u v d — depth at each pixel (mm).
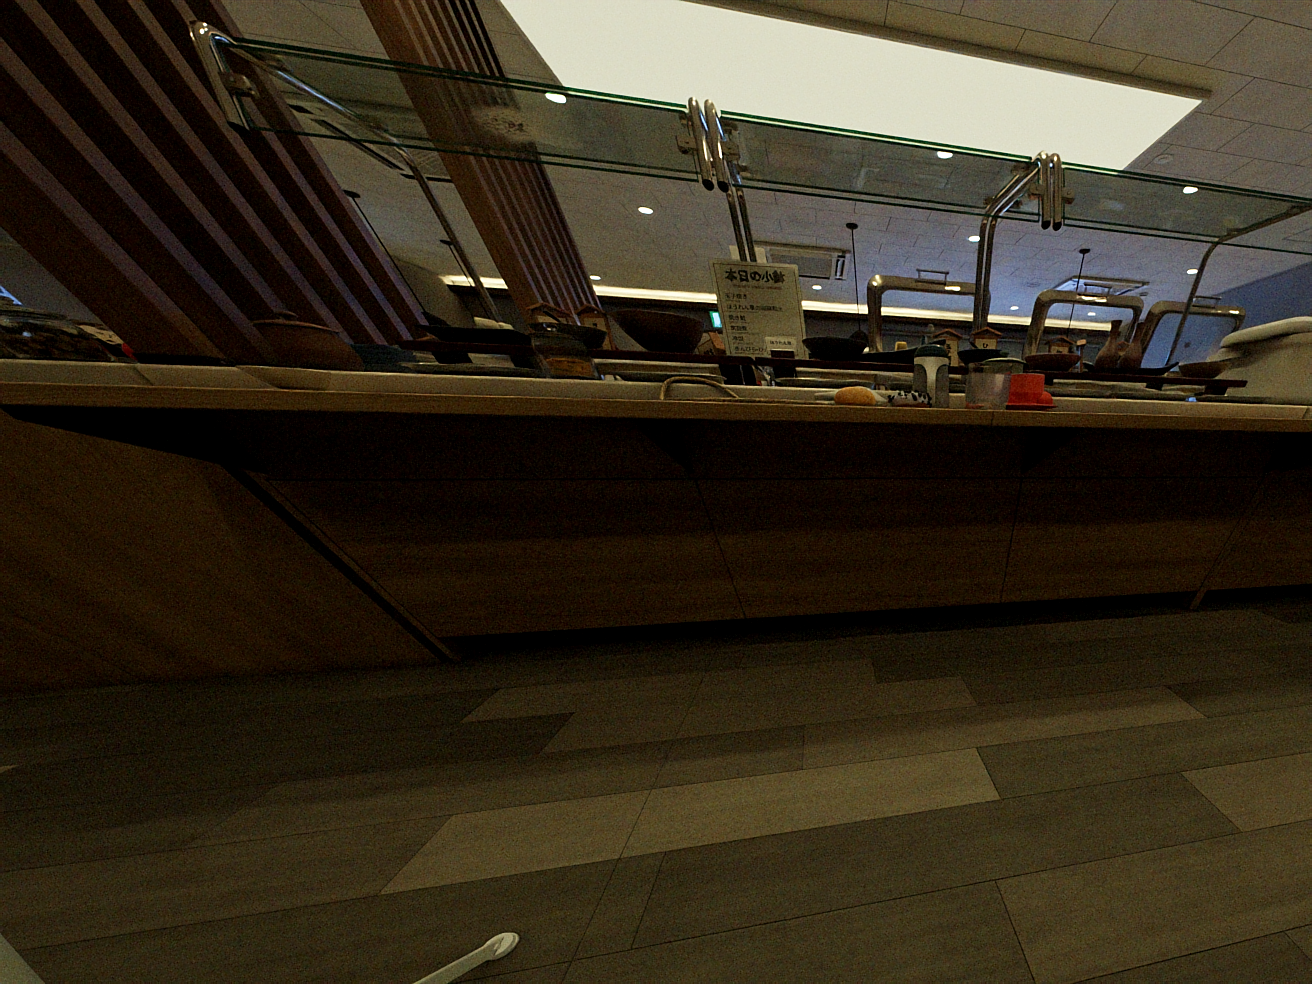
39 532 781
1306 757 846
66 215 572
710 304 5569
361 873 597
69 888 571
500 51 1943
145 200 676
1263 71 1975
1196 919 559
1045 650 1244
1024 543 1215
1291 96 2117
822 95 2138
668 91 2131
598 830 667
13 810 682
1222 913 567
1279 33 1788
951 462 1013
